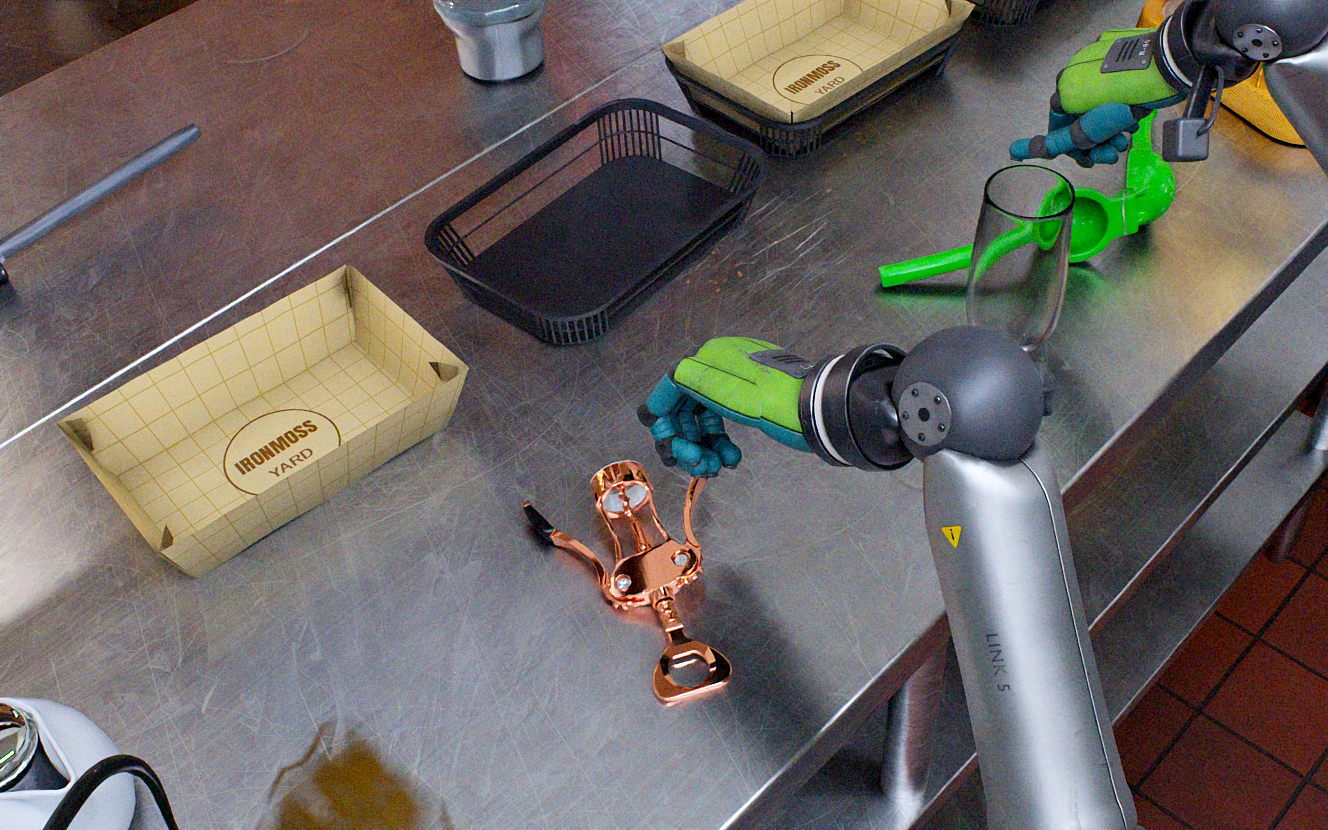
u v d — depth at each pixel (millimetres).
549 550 934
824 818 1193
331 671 876
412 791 814
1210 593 1735
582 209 1181
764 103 1181
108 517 974
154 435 1009
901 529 931
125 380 1071
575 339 1070
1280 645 1970
